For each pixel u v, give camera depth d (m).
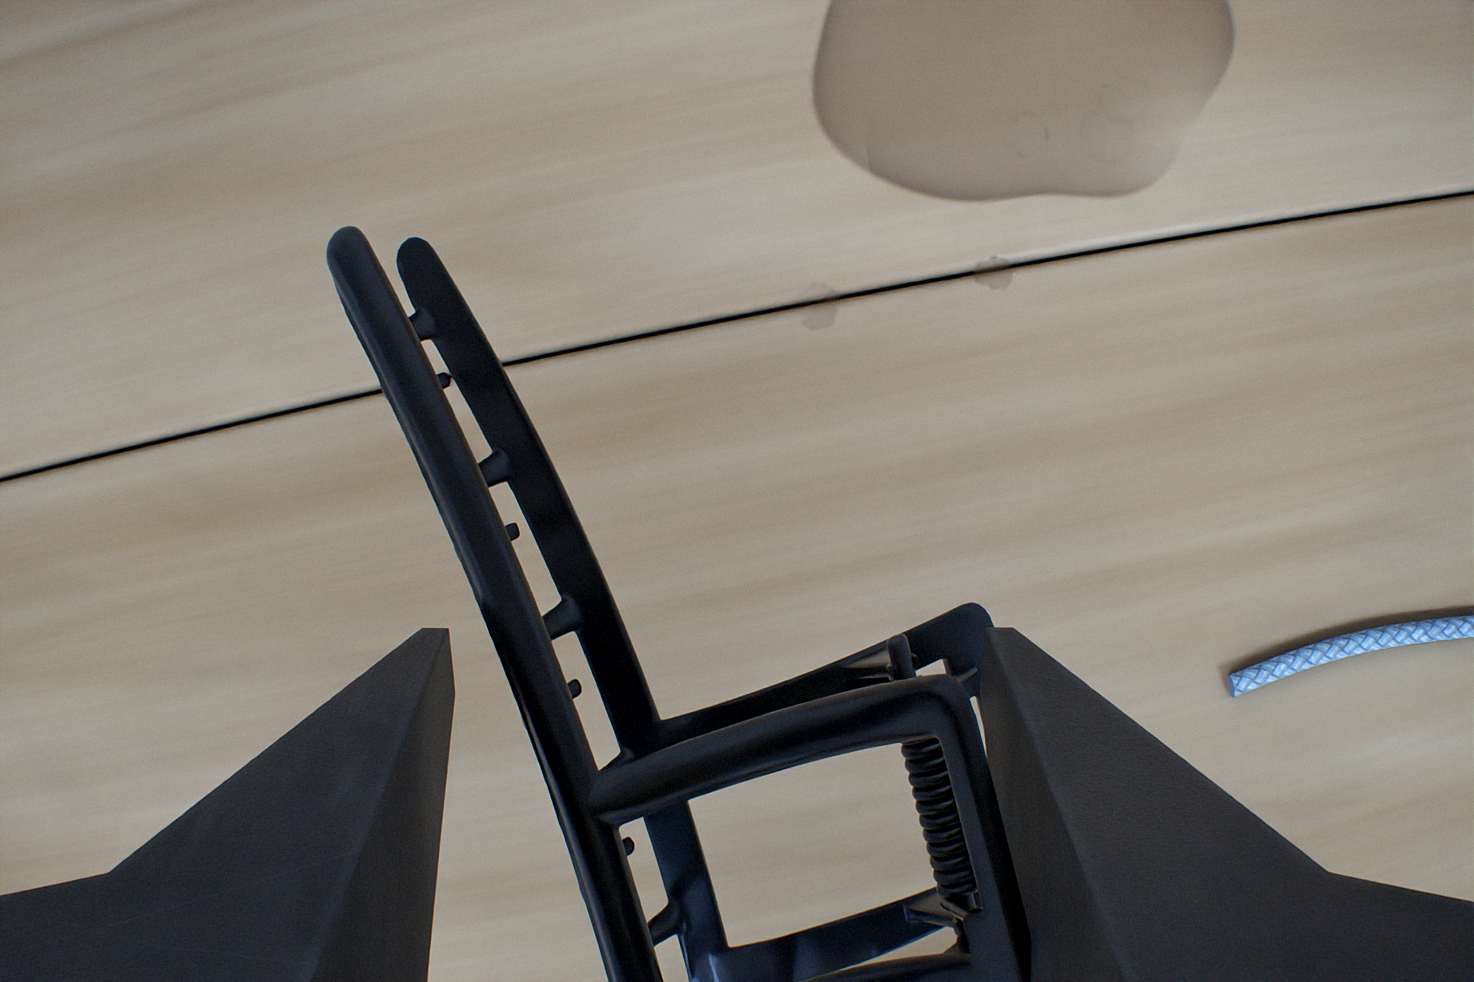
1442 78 0.311
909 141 0.305
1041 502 0.306
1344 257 0.310
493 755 0.301
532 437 0.142
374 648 0.300
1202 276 0.308
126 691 0.297
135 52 0.298
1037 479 0.306
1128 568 0.307
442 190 0.301
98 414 0.297
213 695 0.298
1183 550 0.308
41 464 0.297
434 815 0.124
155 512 0.298
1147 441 0.307
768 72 0.304
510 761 0.301
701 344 0.303
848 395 0.304
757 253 0.304
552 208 0.302
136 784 0.297
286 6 0.300
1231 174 0.309
